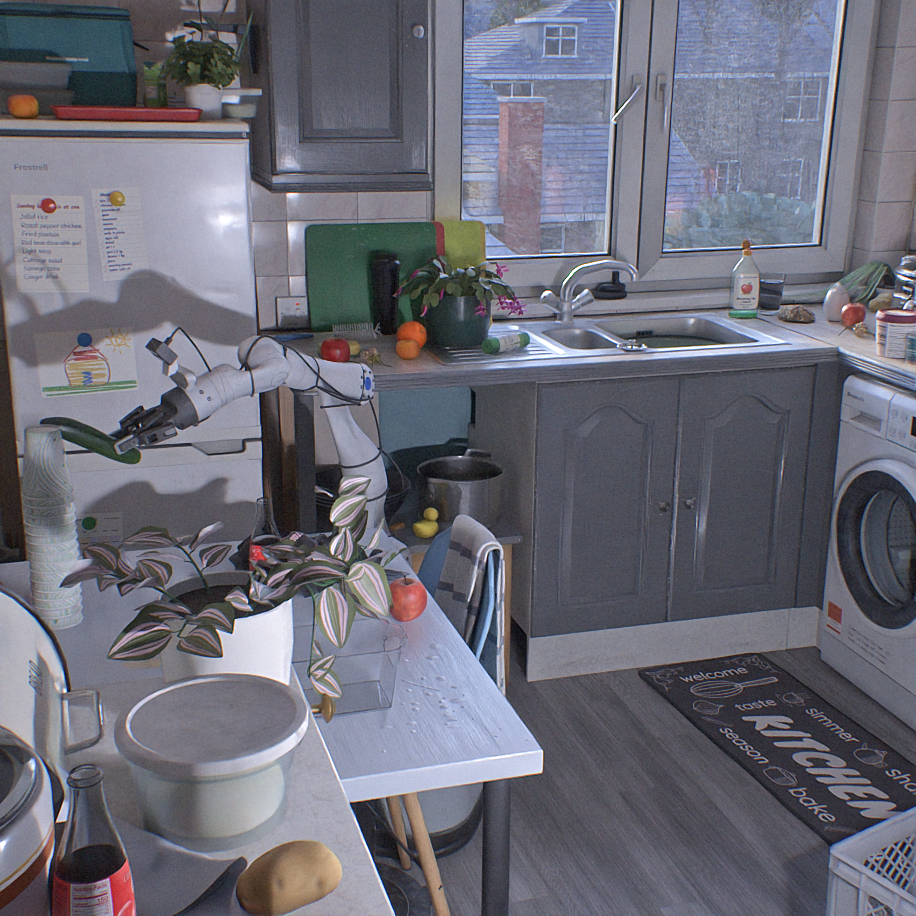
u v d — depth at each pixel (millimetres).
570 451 3501
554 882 2807
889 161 4221
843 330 3767
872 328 3888
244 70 3568
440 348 3600
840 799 3133
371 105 3374
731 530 3712
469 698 1982
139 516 3159
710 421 3605
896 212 4279
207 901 1167
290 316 3749
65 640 2168
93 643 2157
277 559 1544
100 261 2973
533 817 3038
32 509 2153
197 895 1154
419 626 2229
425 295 3521
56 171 2897
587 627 3660
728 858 2903
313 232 3720
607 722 3471
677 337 3979
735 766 3272
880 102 4206
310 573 1419
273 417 3861
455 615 2462
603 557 3614
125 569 1489
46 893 1022
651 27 3960
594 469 3531
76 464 3081
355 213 3760
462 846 2905
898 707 3493
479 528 2439
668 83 4013
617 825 3014
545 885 2797
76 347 3008
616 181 4060
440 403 4005
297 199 3701
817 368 3648
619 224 4091
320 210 3728
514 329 3863
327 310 3764
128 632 1357
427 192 3805
